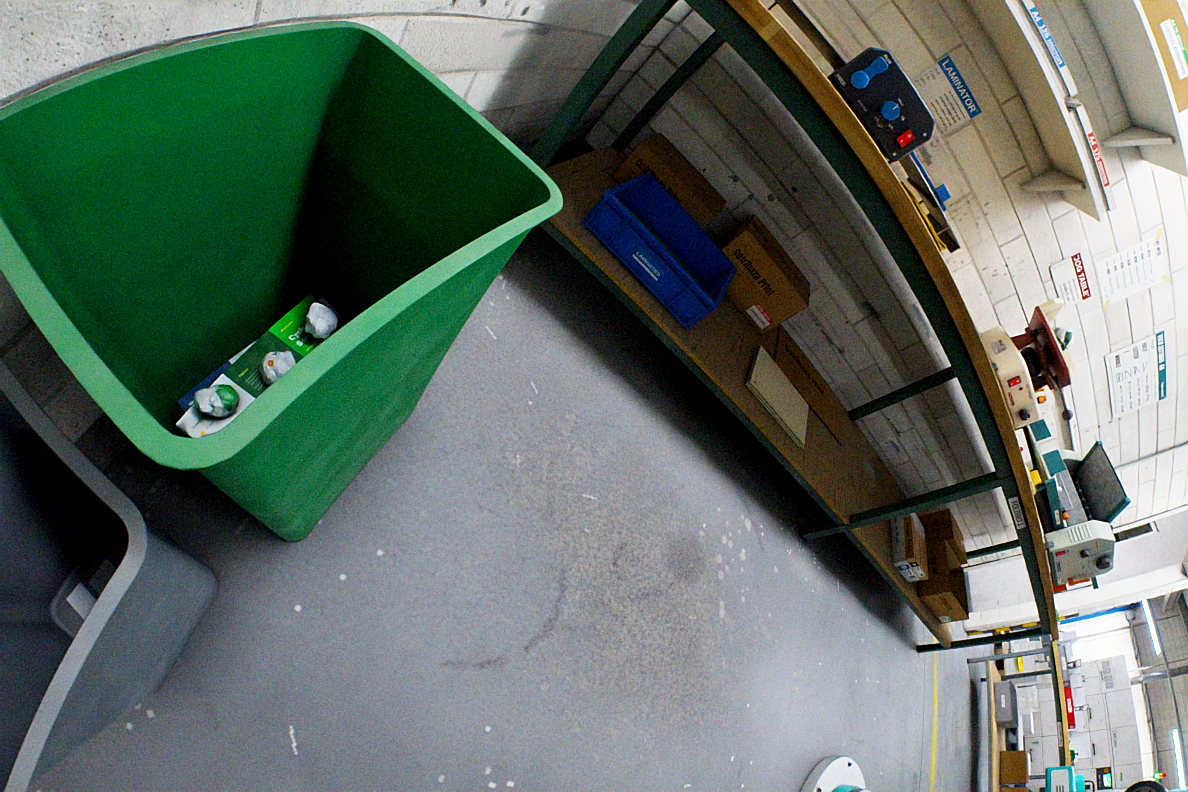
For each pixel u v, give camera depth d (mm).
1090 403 1367
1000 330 1085
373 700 507
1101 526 1145
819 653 1387
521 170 362
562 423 967
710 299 980
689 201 1116
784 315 1310
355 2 238
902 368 1629
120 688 178
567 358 1045
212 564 404
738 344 1255
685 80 993
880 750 1493
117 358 234
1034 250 1073
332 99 303
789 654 1263
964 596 1898
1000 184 975
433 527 683
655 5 487
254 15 161
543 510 856
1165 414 1209
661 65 1037
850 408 1878
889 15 739
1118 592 2243
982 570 3481
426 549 661
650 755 803
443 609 645
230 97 191
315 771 401
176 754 270
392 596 592
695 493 1210
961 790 2184
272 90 227
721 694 1008
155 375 307
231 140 227
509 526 790
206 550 403
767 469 1540
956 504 2120
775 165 1204
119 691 177
